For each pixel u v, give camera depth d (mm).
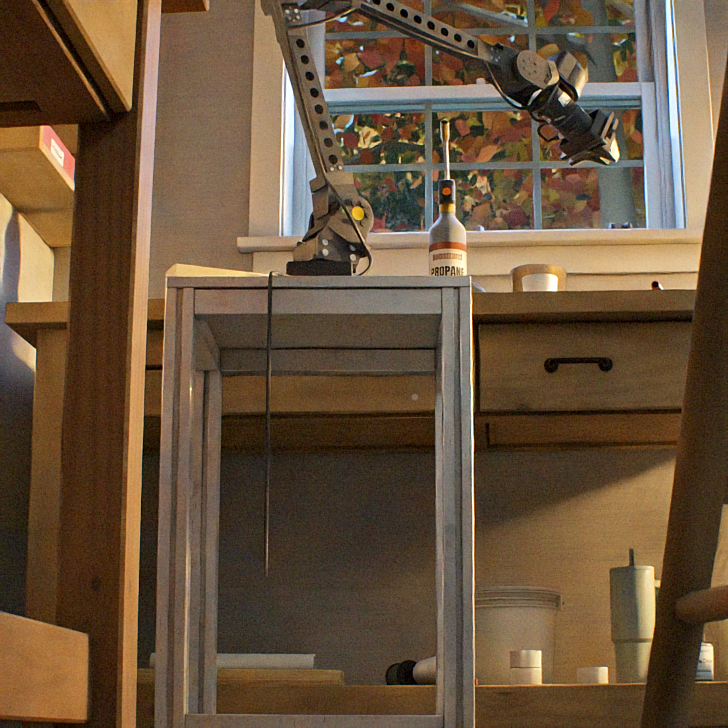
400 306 2177
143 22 1543
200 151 3540
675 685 928
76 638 1352
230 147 3536
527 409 2793
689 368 962
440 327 2311
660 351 2793
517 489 3315
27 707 1202
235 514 3353
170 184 3528
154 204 3521
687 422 955
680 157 3445
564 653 3232
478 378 2831
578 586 3260
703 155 3425
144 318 1527
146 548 3352
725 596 875
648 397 2777
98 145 1517
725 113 981
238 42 3592
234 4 3614
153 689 2753
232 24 3603
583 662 3225
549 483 3312
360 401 2818
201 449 2485
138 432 1494
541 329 2820
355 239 2375
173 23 3616
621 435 3123
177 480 2127
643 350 2796
